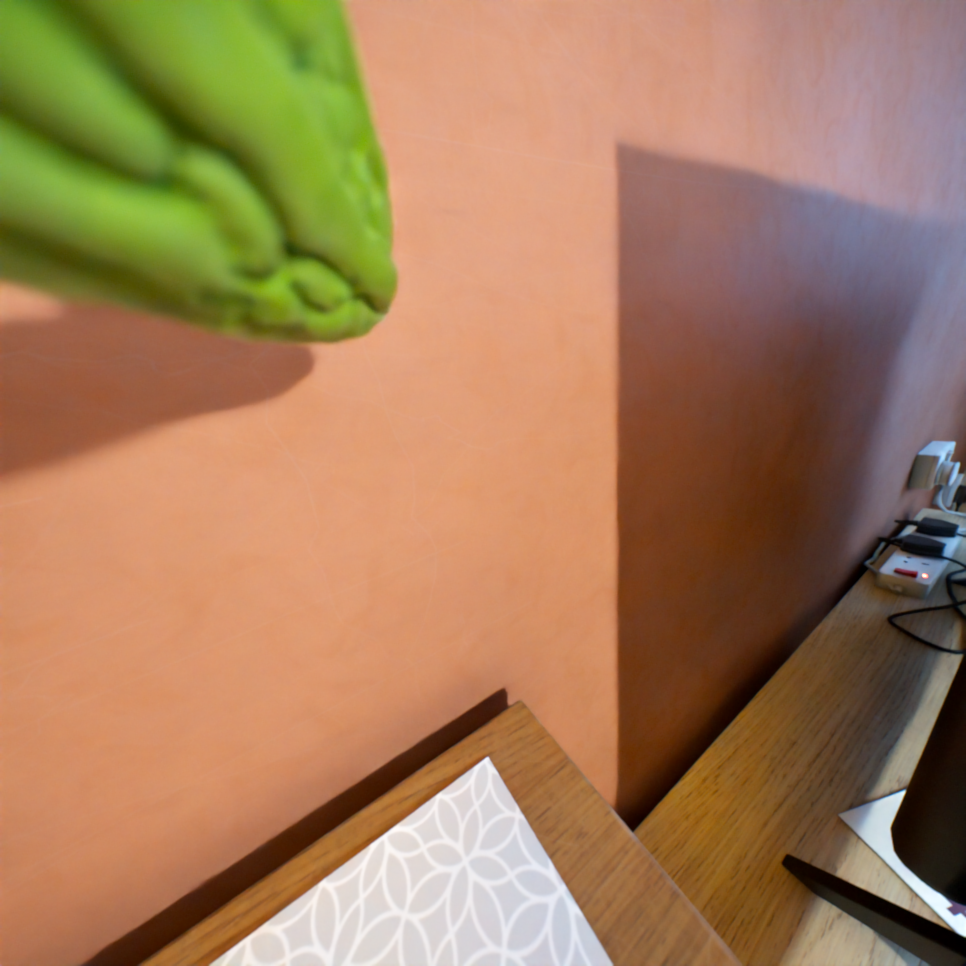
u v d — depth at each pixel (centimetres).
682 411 27.8
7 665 11.4
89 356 10.8
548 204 17.7
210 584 13.8
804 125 27.7
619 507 26.3
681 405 27.5
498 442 19.3
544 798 17.0
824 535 55.5
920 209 45.2
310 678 16.8
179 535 12.9
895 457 68.7
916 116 38.2
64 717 12.4
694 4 19.6
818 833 35.1
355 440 15.4
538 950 12.5
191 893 16.1
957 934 24.3
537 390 19.9
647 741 38.3
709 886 32.8
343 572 16.5
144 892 15.1
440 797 17.6
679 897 13.3
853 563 70.3
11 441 10.4
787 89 25.6
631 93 18.8
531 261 17.9
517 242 17.3
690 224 23.4
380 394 15.5
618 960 12.1
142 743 13.8
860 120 32.1
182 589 13.3
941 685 46.9
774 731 44.6
